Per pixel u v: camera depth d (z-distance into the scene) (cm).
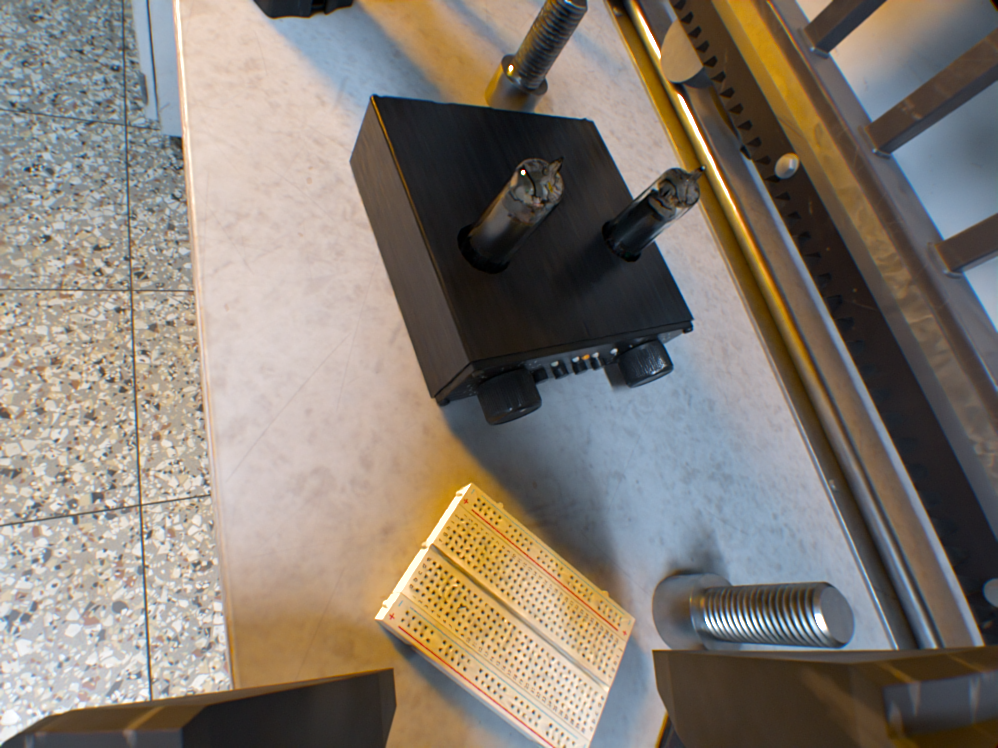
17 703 50.4
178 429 66.3
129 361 66.8
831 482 28.1
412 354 20.4
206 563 61.9
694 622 18.8
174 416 66.6
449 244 18.0
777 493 26.5
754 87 27.9
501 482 19.9
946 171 40.2
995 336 23.8
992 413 21.9
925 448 22.3
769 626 16.6
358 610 16.1
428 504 18.4
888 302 24.2
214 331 17.5
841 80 28.7
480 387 18.5
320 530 16.5
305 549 16.1
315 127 22.8
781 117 27.3
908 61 41.7
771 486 26.5
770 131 27.3
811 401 30.3
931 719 5.5
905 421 22.9
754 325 31.3
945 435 21.6
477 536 17.6
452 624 16.2
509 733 16.5
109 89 80.4
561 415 22.4
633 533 21.6
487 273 18.3
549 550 18.6
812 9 47.9
